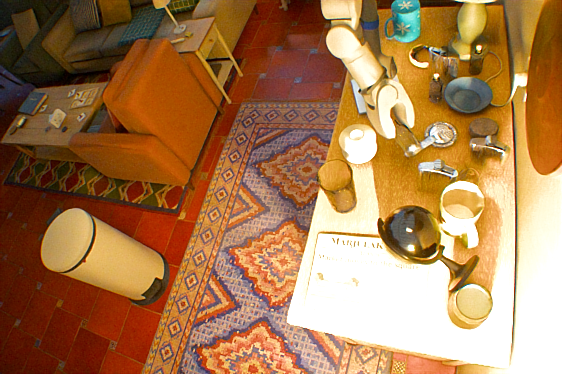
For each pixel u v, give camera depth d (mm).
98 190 2806
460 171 923
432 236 748
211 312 2022
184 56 2259
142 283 2065
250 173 2398
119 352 2082
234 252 2159
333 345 1739
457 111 1009
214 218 2320
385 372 1605
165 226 2422
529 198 767
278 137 2467
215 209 2350
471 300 704
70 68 3501
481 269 796
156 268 2163
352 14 656
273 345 1829
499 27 1104
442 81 1057
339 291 873
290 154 2368
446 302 789
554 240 583
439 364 1551
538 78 481
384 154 1020
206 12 2475
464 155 940
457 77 1029
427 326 778
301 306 892
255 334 1886
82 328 2247
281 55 2871
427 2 2561
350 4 639
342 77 2556
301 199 2187
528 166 799
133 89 1851
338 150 1075
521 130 890
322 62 2689
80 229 1694
